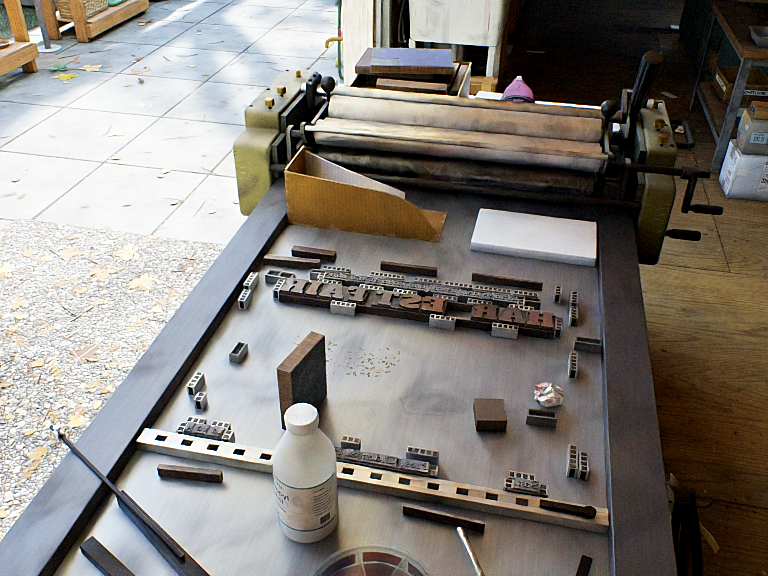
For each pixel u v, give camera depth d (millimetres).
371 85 2203
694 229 3248
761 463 2131
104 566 832
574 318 1227
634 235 1444
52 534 857
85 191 3463
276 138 1615
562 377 1131
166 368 1100
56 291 2787
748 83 4245
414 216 1435
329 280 1307
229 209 3339
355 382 1115
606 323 1207
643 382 1090
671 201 1448
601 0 6654
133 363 2452
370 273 1362
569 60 5203
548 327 1199
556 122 1579
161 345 1144
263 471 967
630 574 825
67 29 5655
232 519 906
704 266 3000
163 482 952
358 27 3514
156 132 4049
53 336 2563
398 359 1161
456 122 1613
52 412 2253
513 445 1014
